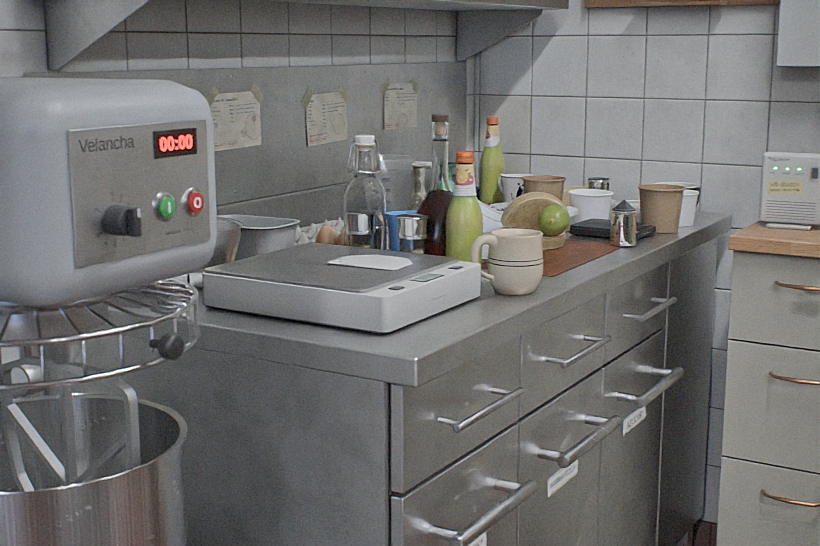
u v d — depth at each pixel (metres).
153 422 1.395
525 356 1.768
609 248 2.168
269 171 2.241
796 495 2.363
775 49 2.542
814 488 2.340
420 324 1.583
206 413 1.623
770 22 2.538
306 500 1.552
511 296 1.759
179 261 1.186
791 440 2.348
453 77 2.842
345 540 1.528
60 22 1.715
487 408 1.575
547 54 2.831
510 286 1.755
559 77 2.824
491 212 2.265
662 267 2.309
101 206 1.075
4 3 1.668
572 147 2.838
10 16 1.679
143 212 1.124
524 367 1.769
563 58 2.810
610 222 2.196
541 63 2.844
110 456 1.270
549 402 1.878
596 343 1.917
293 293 1.585
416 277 1.633
